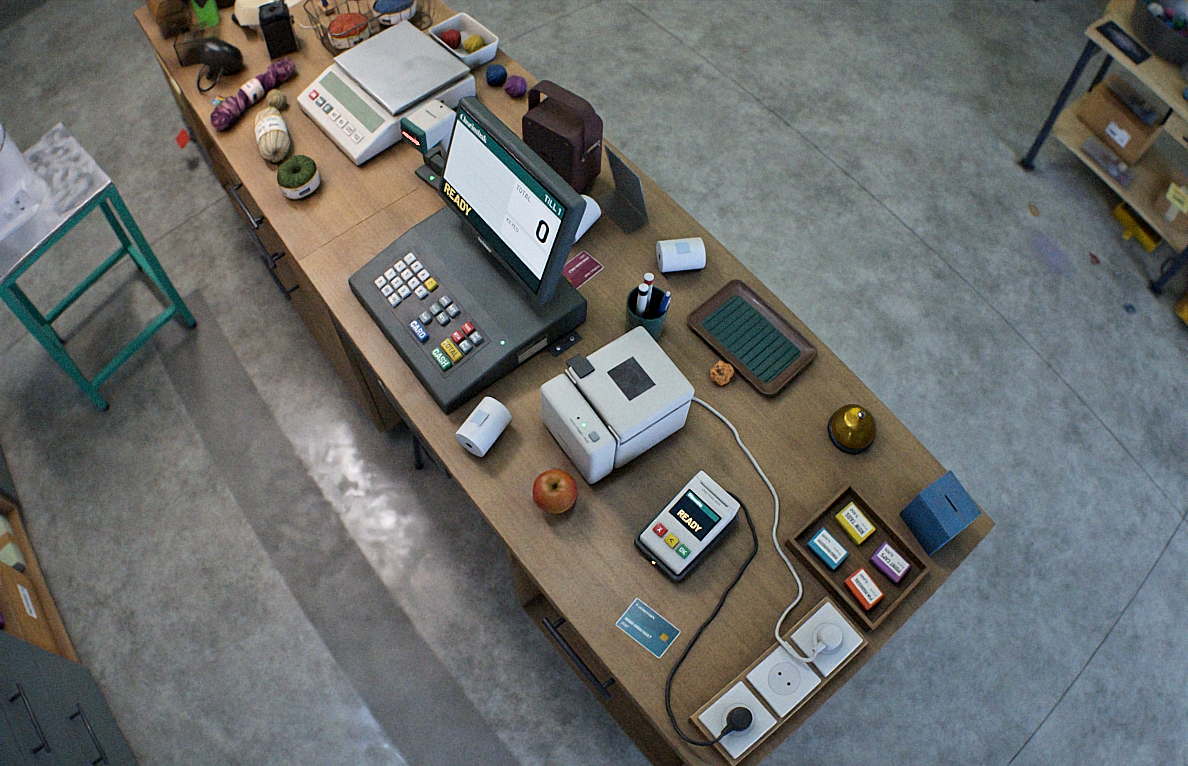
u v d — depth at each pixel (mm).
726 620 1249
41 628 1874
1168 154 3101
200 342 2489
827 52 3207
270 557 2180
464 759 1956
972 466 2359
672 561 1252
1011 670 2068
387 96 1629
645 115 2974
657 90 3041
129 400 2386
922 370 2508
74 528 2181
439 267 1460
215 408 2383
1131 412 2461
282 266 2058
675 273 1541
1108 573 2197
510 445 1375
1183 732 1947
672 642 1231
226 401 2395
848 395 1434
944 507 1238
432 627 2113
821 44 3230
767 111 3011
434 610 2134
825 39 3249
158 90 3057
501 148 1275
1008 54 3316
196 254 2650
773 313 1491
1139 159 2751
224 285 2591
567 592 1265
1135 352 2576
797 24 3288
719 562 1292
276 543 2199
